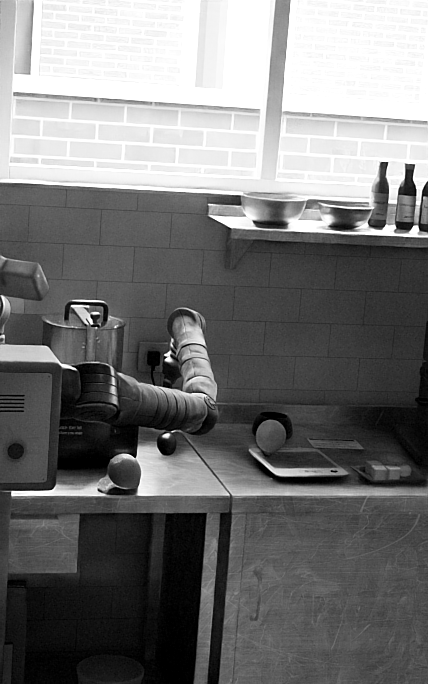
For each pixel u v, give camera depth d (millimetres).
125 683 3645
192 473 3589
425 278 4188
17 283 2869
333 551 3570
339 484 3593
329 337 4155
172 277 4003
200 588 3503
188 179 4047
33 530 3338
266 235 3744
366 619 3633
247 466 3691
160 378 4057
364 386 4214
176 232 3978
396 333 4203
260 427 3703
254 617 3526
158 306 4011
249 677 3588
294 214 3824
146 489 3426
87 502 3349
